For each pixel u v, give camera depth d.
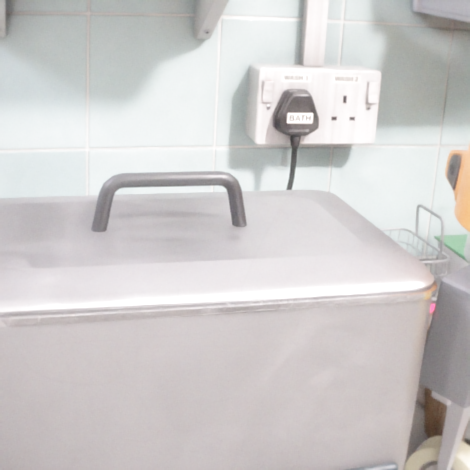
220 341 0.408
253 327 0.410
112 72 0.874
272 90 0.879
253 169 0.955
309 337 0.421
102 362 0.395
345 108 0.911
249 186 0.961
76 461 0.410
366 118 0.922
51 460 0.406
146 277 0.404
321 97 0.899
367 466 0.462
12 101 0.856
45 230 0.455
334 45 0.929
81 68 0.863
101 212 0.454
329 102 0.904
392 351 0.438
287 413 0.434
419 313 0.435
